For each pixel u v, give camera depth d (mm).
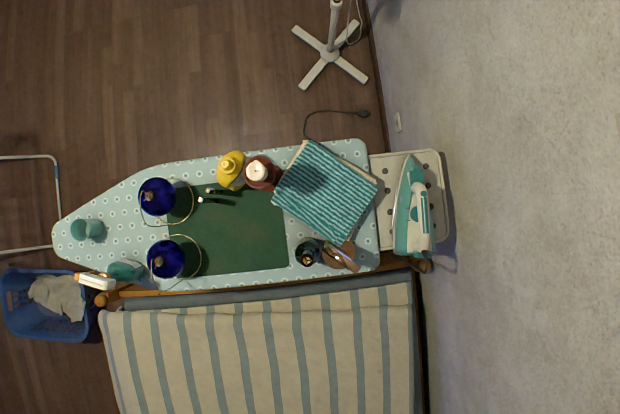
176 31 1985
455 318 1202
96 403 1937
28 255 1957
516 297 783
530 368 722
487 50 782
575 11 475
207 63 1980
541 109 620
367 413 1405
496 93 778
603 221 488
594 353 511
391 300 1482
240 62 1980
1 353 1942
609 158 462
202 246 1079
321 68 1950
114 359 1425
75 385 1939
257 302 1481
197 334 1409
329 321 1413
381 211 1106
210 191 947
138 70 1980
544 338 668
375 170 1108
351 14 1987
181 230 1080
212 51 1982
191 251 1078
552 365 637
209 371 1409
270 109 1975
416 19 1217
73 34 1986
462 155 1020
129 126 1973
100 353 1945
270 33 1984
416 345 1515
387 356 1410
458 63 951
